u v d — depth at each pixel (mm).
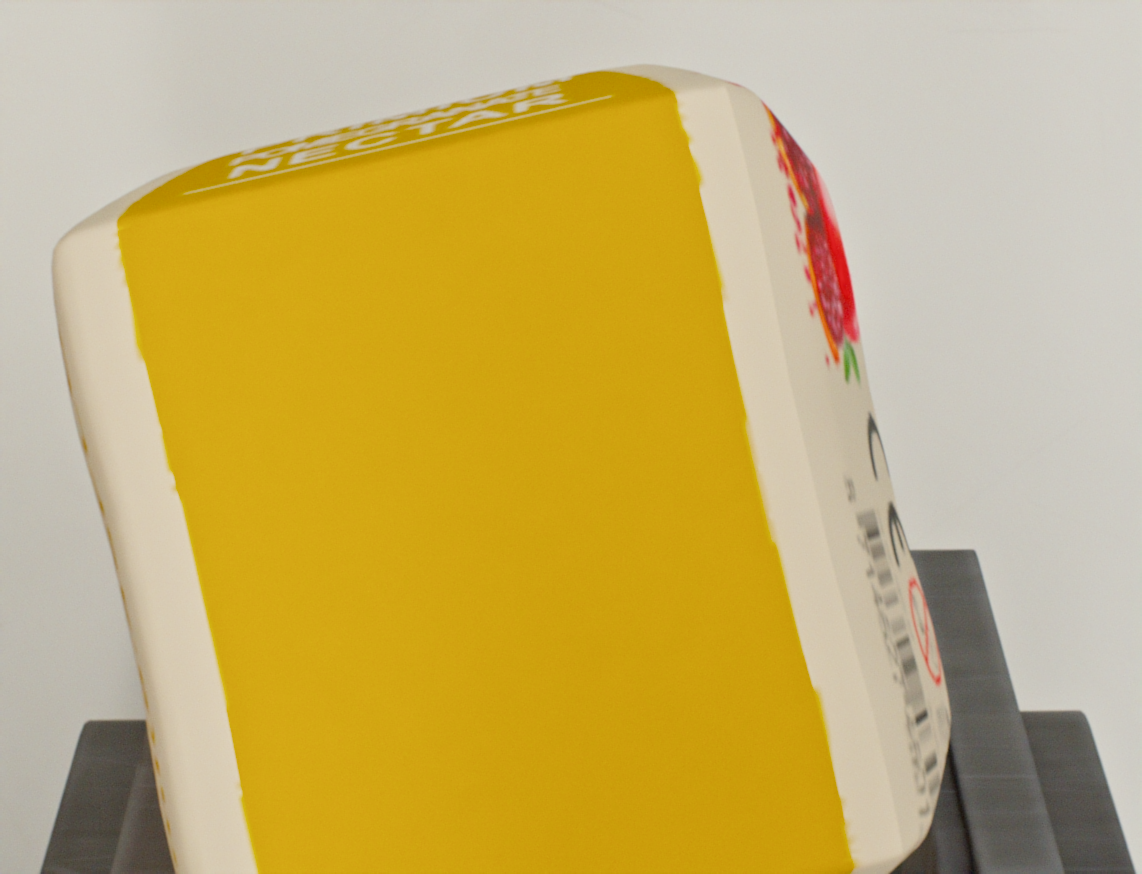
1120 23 219
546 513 115
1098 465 219
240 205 117
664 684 115
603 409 115
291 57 223
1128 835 218
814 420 116
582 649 115
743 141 116
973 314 219
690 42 221
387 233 116
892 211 220
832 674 115
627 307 115
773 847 115
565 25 222
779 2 221
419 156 116
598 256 115
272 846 116
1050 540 219
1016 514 219
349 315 116
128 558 117
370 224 116
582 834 115
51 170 224
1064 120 219
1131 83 219
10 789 223
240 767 116
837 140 220
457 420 116
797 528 115
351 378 116
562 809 115
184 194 119
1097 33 219
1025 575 219
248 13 223
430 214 116
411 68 222
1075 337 219
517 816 115
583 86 123
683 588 115
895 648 118
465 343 116
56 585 223
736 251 115
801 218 120
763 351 115
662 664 115
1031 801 156
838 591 115
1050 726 176
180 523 116
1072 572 218
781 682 115
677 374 115
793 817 115
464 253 116
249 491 116
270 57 223
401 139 119
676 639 115
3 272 224
